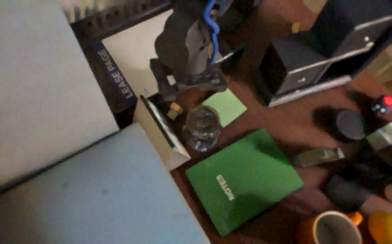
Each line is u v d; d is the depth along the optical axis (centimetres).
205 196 63.8
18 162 24.5
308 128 72.4
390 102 71.7
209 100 72.7
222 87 56.1
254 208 63.4
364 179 67.5
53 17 15.3
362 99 76.1
